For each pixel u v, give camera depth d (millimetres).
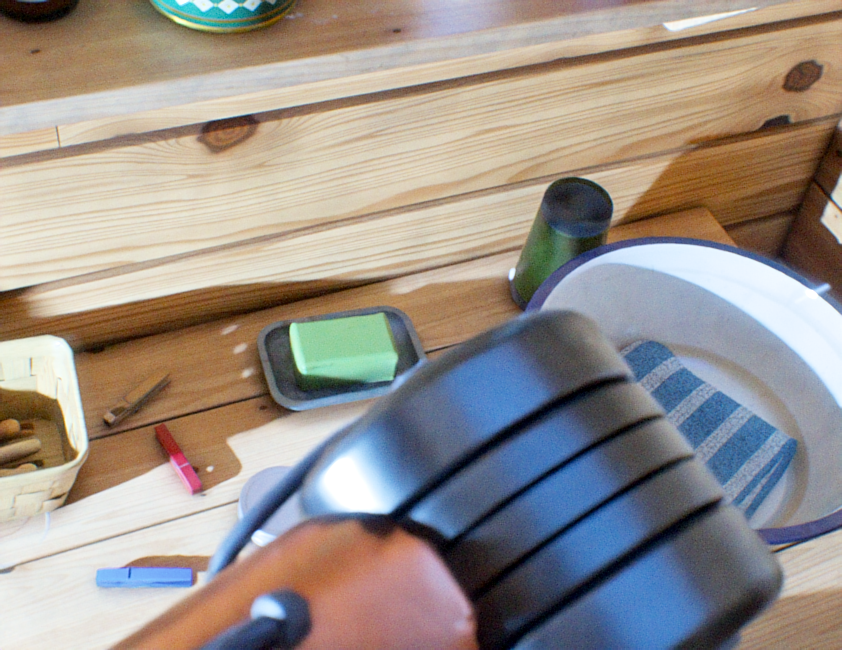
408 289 1183
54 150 926
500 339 278
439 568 262
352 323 1087
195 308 1109
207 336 1113
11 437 996
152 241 1026
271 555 275
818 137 1318
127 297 1063
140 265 1048
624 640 251
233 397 1069
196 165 985
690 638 252
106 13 742
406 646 256
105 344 1095
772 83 1215
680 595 256
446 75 1025
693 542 264
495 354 276
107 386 1062
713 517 273
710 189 1306
